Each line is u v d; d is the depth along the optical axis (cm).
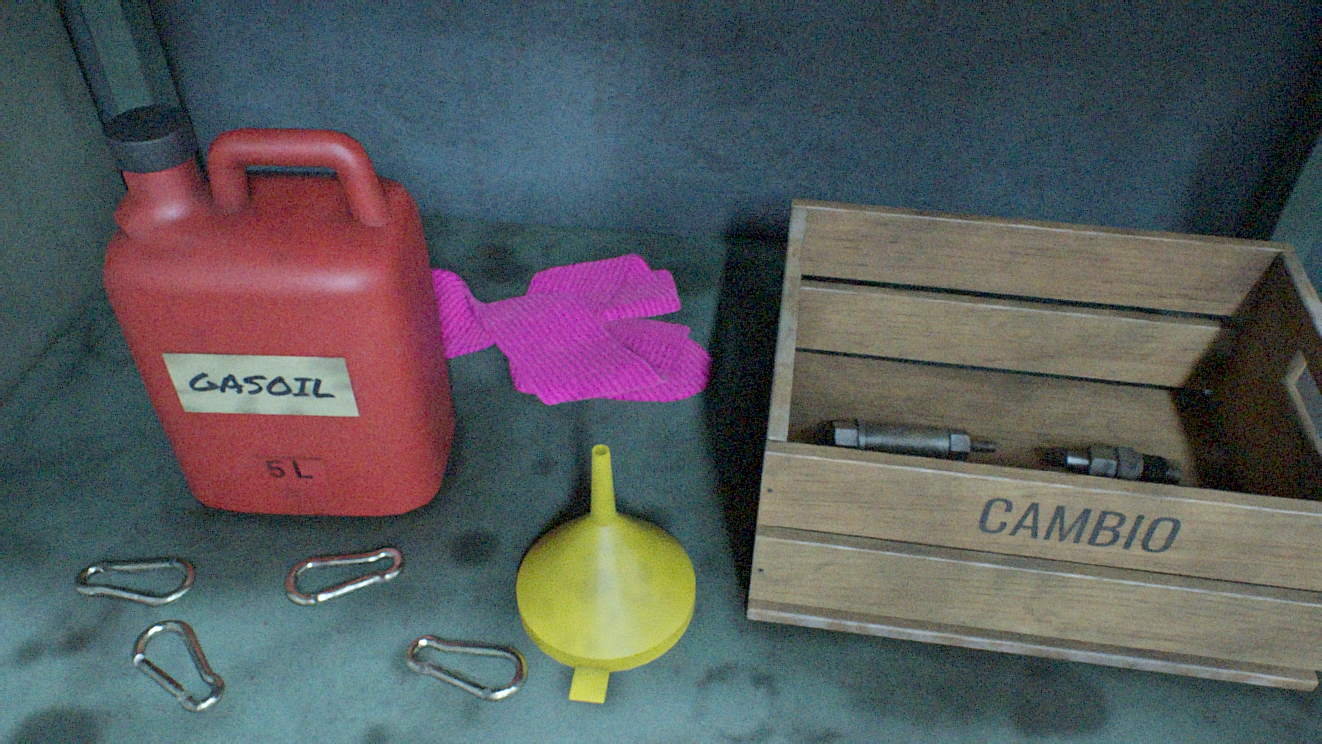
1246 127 93.2
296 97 102.5
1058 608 64.4
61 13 99.3
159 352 65.8
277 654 67.6
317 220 64.7
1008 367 85.3
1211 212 99.2
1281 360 72.8
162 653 67.6
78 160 102.5
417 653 67.3
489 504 77.3
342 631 69.0
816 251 80.8
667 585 67.8
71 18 99.6
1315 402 78.9
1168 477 75.9
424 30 96.3
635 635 66.2
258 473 72.5
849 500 60.9
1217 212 99.1
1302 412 70.5
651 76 96.7
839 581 65.9
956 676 66.9
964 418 82.9
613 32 94.3
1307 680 65.6
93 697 65.2
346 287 62.4
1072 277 78.8
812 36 92.4
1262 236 93.5
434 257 100.4
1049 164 97.9
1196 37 88.5
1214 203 98.5
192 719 64.1
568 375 85.1
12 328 95.2
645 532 68.4
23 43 93.4
